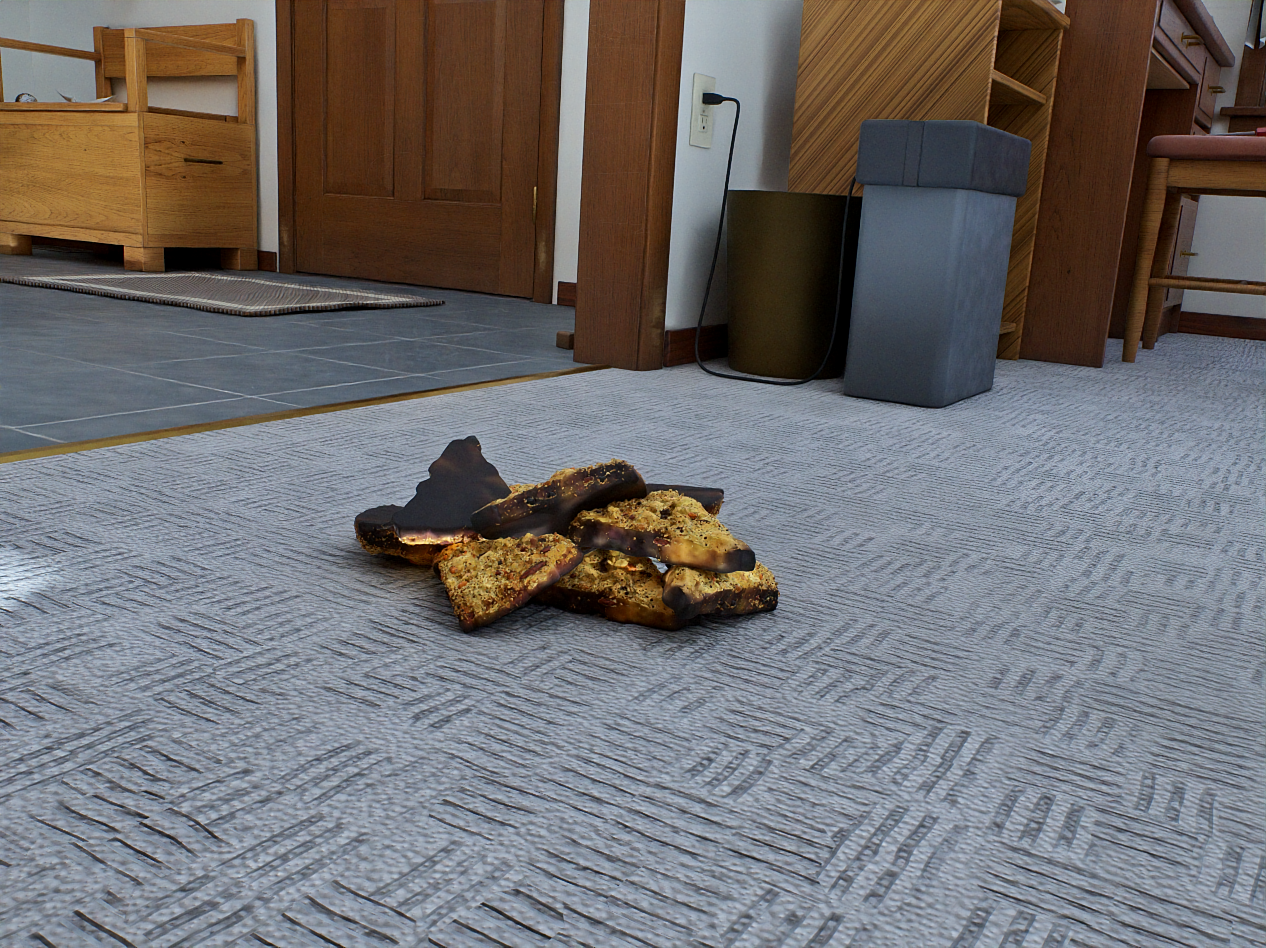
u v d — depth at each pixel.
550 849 0.455
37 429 1.146
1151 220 2.304
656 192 1.759
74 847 0.437
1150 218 2.304
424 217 3.134
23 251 3.542
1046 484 1.172
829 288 1.794
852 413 1.536
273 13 3.318
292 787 0.490
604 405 1.483
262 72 3.382
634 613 0.702
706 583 0.680
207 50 3.231
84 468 1.004
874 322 1.639
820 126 1.965
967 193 1.551
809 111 1.971
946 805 0.508
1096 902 0.441
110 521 0.854
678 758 0.537
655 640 0.683
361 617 0.691
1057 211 2.236
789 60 2.095
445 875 0.433
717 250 1.845
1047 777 0.540
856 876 0.449
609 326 1.827
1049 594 0.815
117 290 2.510
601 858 0.451
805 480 1.125
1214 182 2.248
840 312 1.823
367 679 0.604
